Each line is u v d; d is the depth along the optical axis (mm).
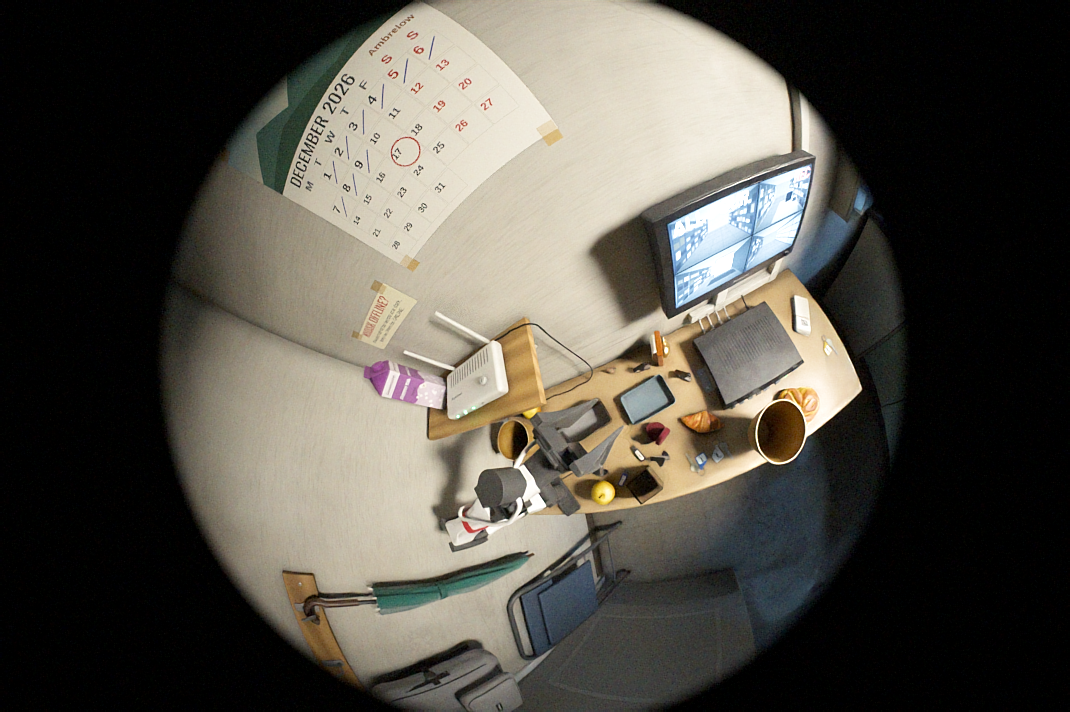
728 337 426
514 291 366
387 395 391
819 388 207
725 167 144
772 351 323
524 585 498
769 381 315
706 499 739
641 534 877
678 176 182
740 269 262
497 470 257
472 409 411
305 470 237
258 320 202
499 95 96
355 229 185
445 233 241
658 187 204
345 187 130
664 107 94
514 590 457
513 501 270
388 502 372
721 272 271
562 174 193
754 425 275
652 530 851
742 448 346
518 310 413
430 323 395
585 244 296
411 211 196
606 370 706
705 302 473
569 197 223
